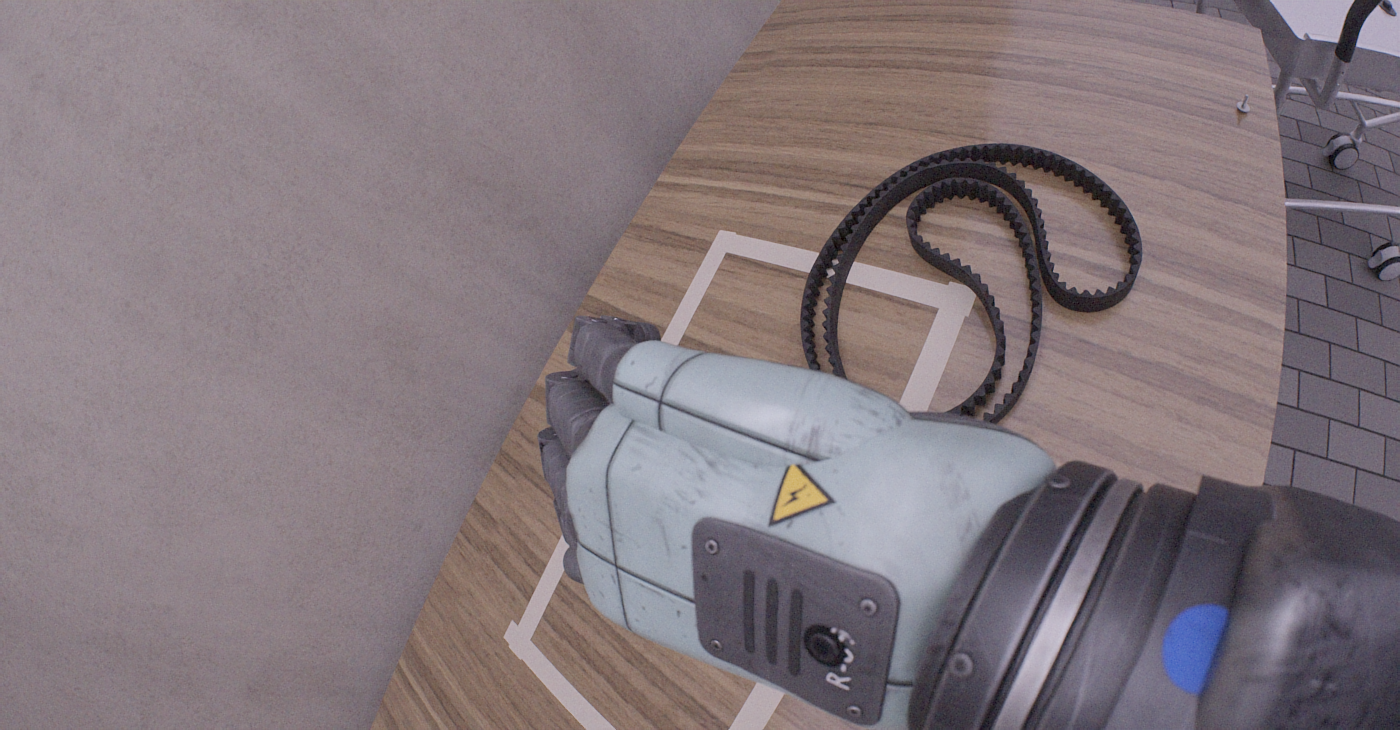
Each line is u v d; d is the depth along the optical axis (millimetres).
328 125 509
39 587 240
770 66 802
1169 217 413
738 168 727
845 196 616
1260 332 331
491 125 699
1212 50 438
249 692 503
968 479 72
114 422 351
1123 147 464
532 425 708
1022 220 465
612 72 853
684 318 655
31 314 244
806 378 95
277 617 549
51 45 182
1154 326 389
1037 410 419
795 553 80
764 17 1167
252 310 486
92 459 326
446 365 736
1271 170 362
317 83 480
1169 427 353
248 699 500
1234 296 355
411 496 723
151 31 289
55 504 278
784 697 417
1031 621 52
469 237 721
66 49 203
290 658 565
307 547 586
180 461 428
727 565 88
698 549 91
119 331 347
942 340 488
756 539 85
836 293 547
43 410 266
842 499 79
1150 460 353
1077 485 63
